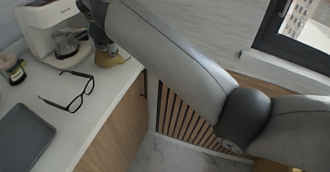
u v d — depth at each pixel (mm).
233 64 594
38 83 418
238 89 205
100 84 451
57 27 498
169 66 190
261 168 812
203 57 195
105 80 466
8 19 434
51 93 398
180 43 194
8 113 300
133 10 198
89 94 414
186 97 197
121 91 444
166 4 524
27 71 451
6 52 453
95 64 518
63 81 440
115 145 604
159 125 1092
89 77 426
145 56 199
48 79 437
